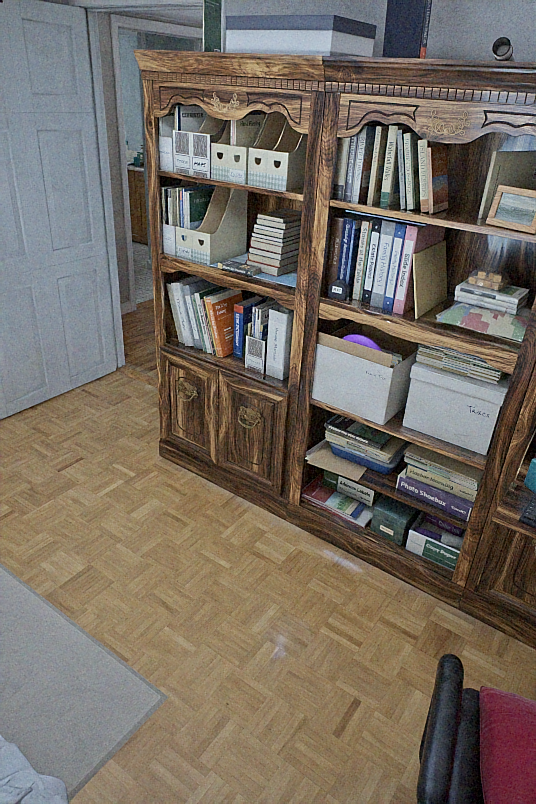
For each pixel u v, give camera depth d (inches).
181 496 106.63
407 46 68.63
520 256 79.50
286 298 84.45
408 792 63.72
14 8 100.45
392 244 73.73
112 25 149.59
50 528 97.27
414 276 73.28
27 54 105.14
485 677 76.89
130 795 61.90
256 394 94.47
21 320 121.81
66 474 110.52
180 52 77.34
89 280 133.04
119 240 175.48
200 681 74.07
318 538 98.76
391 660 78.38
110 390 140.82
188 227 92.55
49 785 47.03
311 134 72.34
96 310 137.78
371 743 68.27
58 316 129.16
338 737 68.68
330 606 85.96
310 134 72.41
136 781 63.16
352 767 65.73
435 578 87.29
